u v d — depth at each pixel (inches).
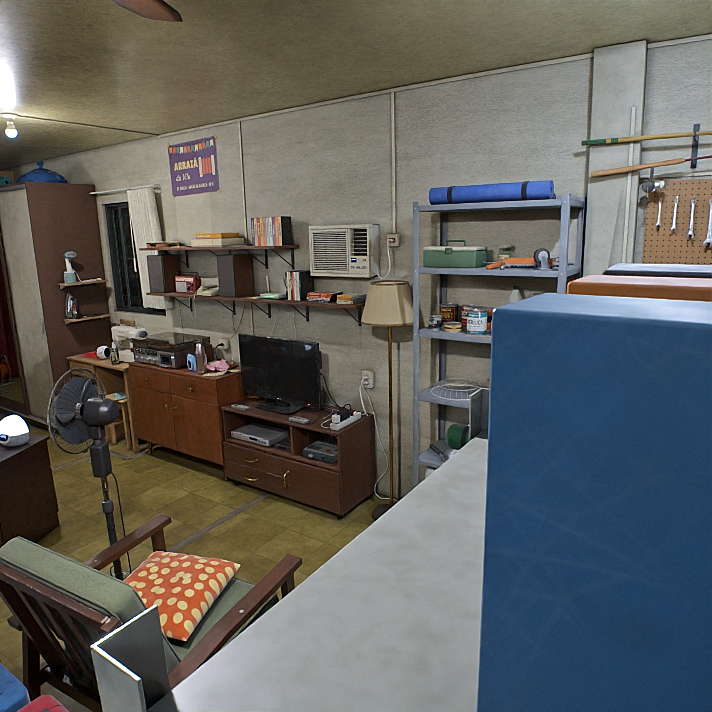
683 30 85.79
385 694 8.74
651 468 4.71
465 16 80.37
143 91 116.89
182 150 163.05
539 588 5.62
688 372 4.39
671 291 7.11
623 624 5.13
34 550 63.15
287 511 138.20
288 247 141.22
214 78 109.41
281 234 139.57
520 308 5.27
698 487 4.50
